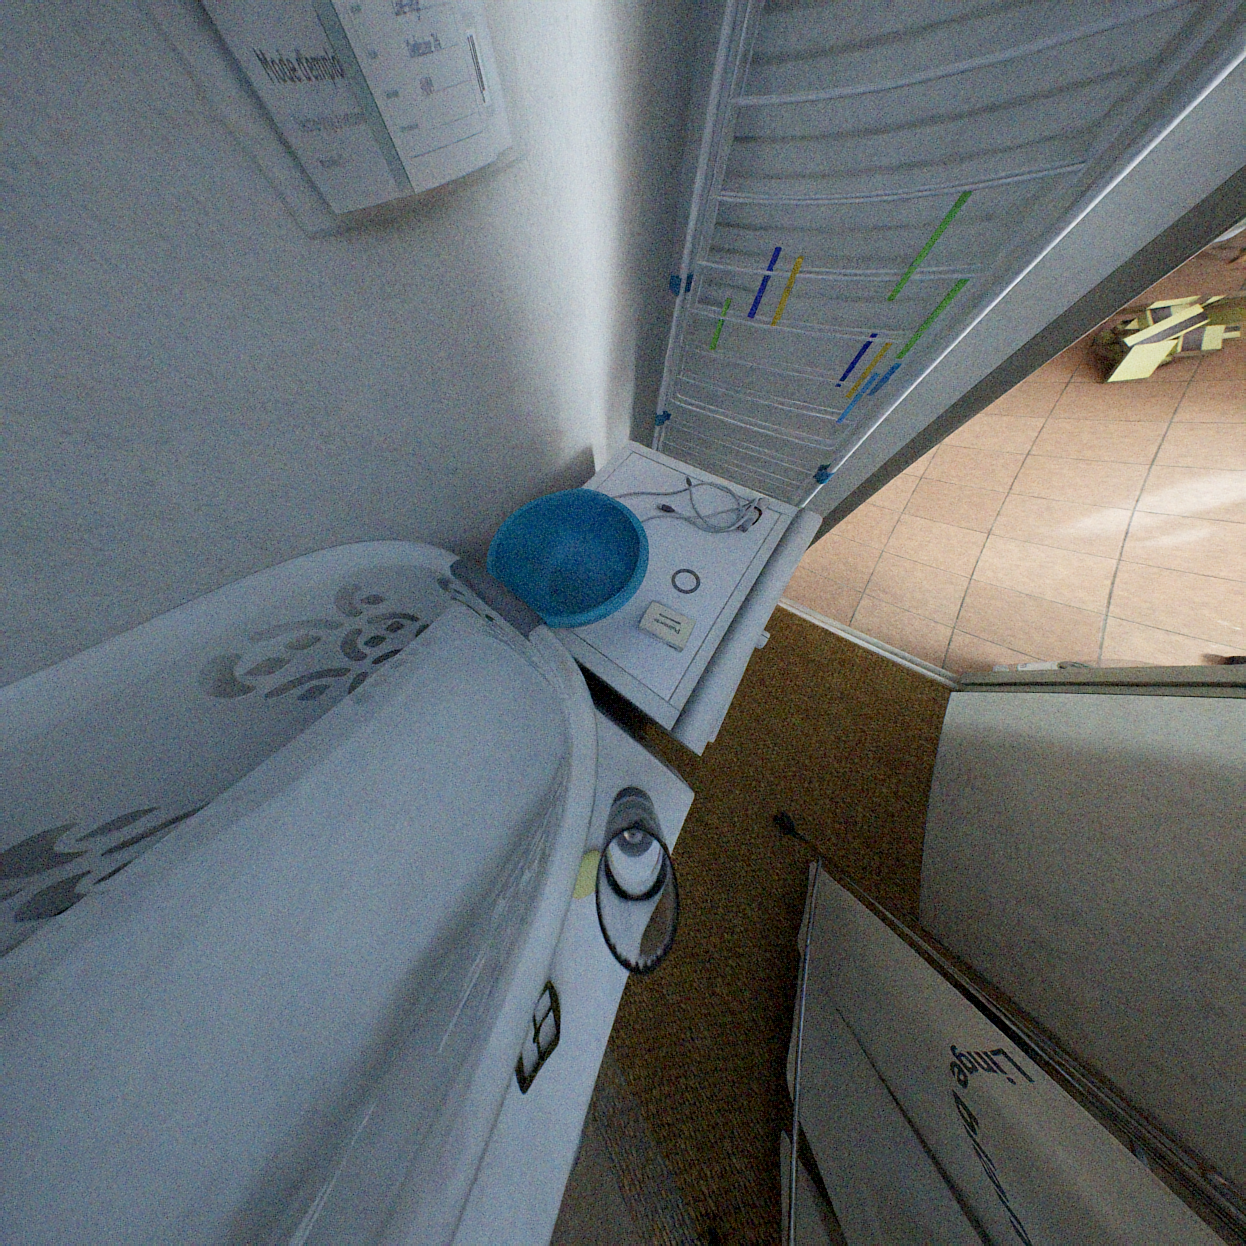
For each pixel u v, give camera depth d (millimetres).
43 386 283
